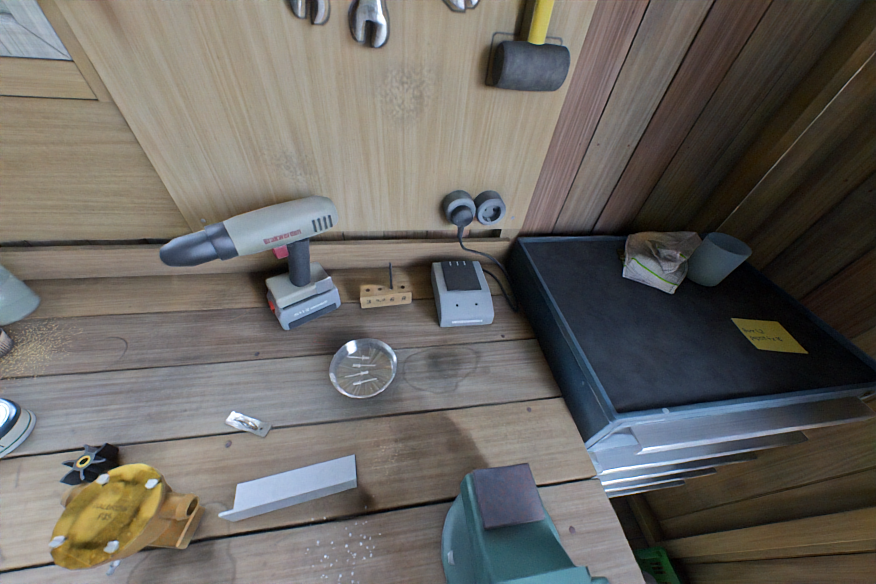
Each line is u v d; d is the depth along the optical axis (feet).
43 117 1.454
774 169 2.272
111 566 1.013
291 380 1.652
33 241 2.043
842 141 2.030
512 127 1.755
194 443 1.401
